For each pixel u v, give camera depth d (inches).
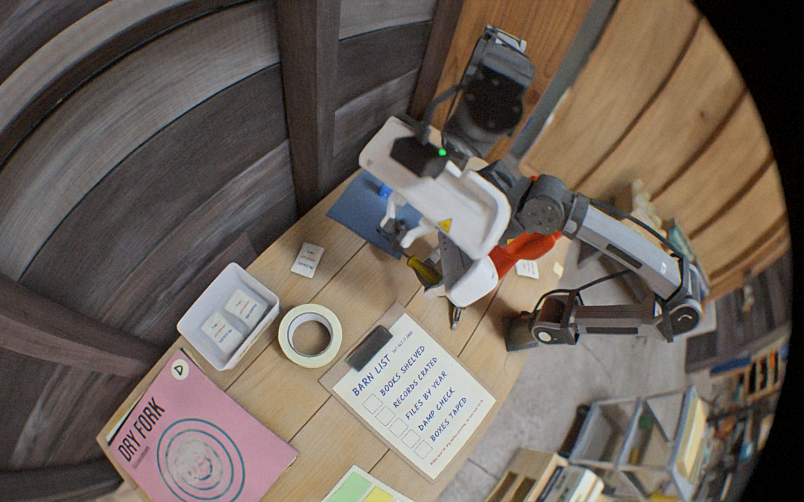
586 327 13.97
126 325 20.03
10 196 6.39
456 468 17.94
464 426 19.03
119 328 19.39
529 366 50.27
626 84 28.14
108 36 4.51
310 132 19.80
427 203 11.67
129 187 13.26
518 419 46.18
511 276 24.14
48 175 8.01
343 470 17.88
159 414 17.85
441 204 11.31
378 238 24.75
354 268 23.65
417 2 18.27
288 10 11.04
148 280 19.64
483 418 19.24
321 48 12.78
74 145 8.48
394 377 20.37
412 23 21.16
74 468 19.75
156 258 19.06
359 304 22.54
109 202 12.59
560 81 44.26
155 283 20.59
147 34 7.51
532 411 46.70
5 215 6.53
